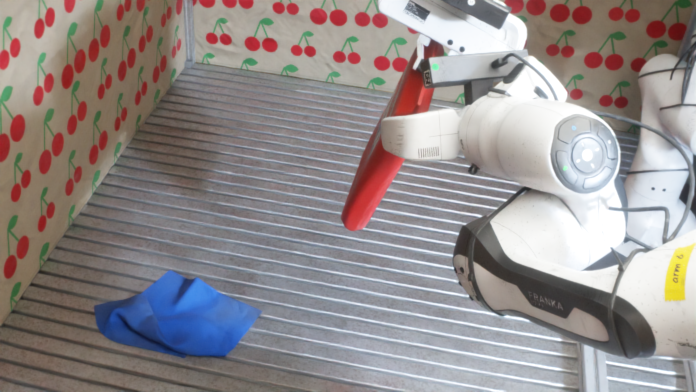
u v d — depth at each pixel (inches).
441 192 66.65
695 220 59.12
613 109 75.92
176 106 74.16
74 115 56.97
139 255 57.55
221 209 62.54
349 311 54.84
